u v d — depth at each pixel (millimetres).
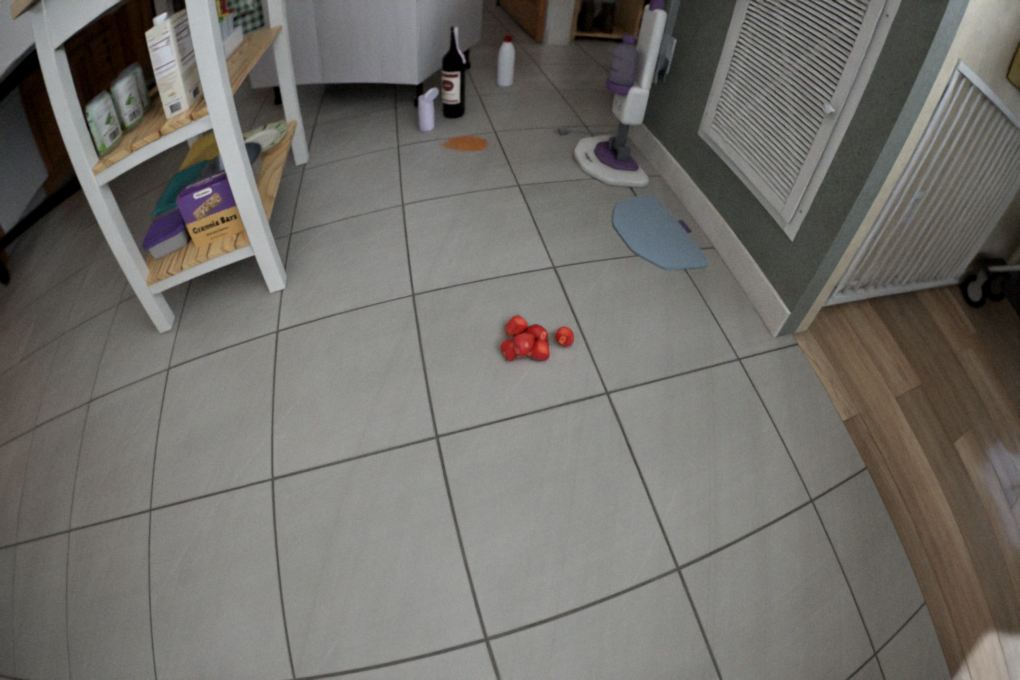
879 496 848
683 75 1091
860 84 597
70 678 331
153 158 1203
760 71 815
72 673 339
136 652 439
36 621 337
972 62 529
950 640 677
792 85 784
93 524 517
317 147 1235
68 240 900
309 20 1059
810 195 815
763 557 748
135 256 613
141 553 534
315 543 644
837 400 969
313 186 1115
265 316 855
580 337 941
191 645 490
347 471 719
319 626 577
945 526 830
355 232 1024
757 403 925
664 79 1110
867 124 623
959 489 894
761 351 1005
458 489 738
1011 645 664
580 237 1110
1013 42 469
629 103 1127
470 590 657
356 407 783
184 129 502
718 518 778
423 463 752
